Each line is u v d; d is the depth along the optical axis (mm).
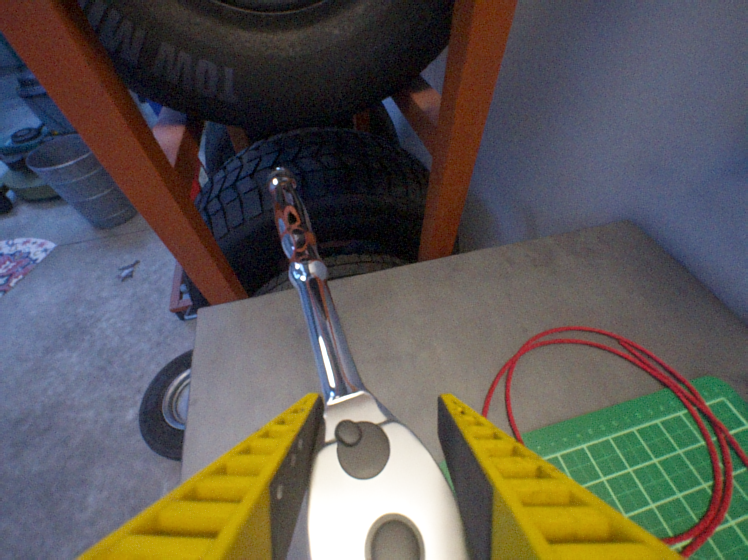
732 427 264
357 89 391
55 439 1098
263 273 773
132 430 1114
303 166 610
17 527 940
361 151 672
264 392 297
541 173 593
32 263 1632
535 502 58
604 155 458
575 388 292
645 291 358
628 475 245
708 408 270
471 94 305
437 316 345
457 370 306
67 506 973
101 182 1629
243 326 343
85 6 280
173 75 334
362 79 384
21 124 2710
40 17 194
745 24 285
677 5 332
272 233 624
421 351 319
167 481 1014
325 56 363
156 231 337
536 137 585
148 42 311
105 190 1661
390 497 84
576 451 257
